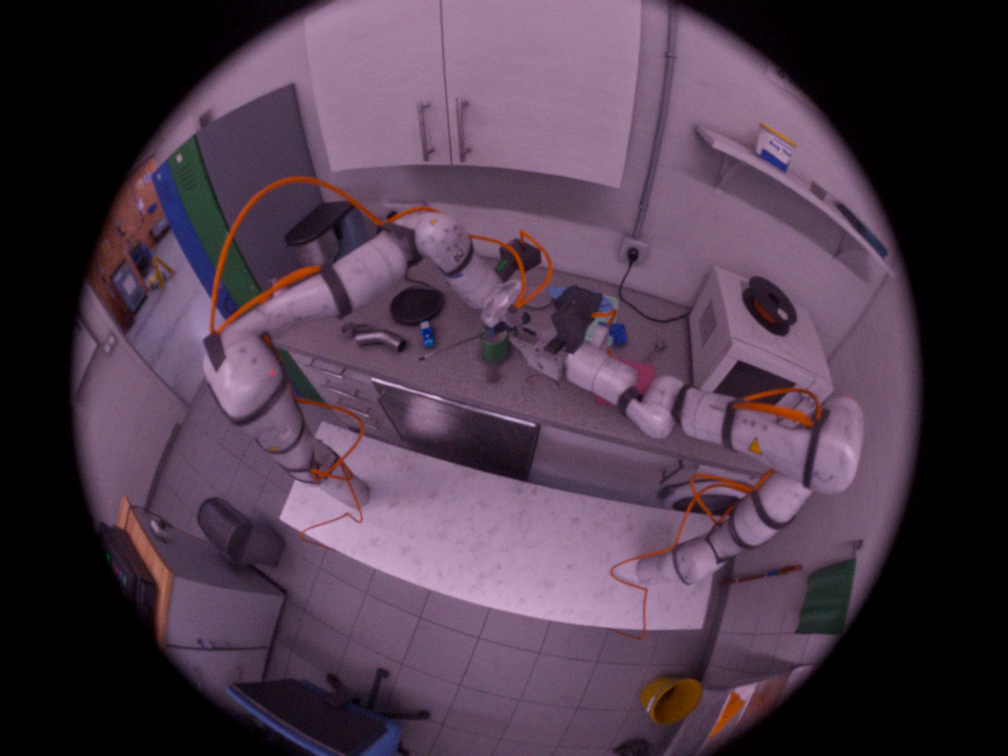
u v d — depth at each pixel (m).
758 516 0.352
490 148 0.630
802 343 0.703
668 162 0.728
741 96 0.418
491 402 0.929
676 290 1.104
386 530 0.862
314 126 0.869
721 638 1.050
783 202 0.618
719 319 0.800
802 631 0.499
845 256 0.583
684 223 0.875
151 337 2.531
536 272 1.221
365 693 1.053
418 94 0.529
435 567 0.810
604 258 1.116
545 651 1.233
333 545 0.828
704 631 1.177
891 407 0.468
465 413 1.026
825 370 0.650
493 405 0.929
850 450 0.184
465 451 1.309
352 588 1.395
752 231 0.768
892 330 0.467
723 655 0.940
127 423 1.241
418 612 1.349
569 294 1.127
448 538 0.855
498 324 0.685
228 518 1.126
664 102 0.555
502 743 0.907
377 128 0.623
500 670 1.181
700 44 0.335
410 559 0.820
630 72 0.375
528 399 0.932
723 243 0.862
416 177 1.040
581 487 1.382
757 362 0.697
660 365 0.989
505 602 0.757
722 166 0.647
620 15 0.254
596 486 1.324
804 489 0.298
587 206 0.967
